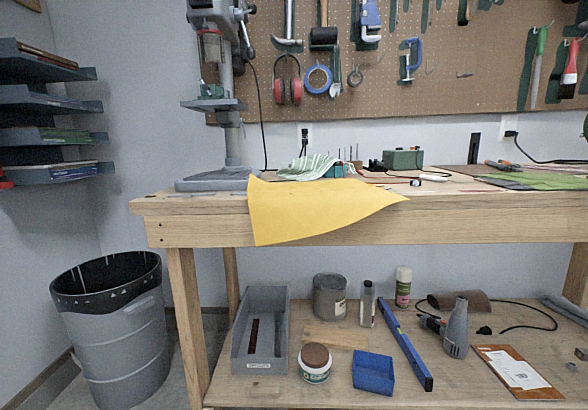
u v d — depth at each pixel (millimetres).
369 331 1100
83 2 1090
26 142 832
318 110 1129
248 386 871
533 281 1302
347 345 1007
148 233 639
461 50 1049
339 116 1131
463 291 1242
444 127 1146
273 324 1158
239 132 1191
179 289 718
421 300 1284
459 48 1047
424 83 1084
